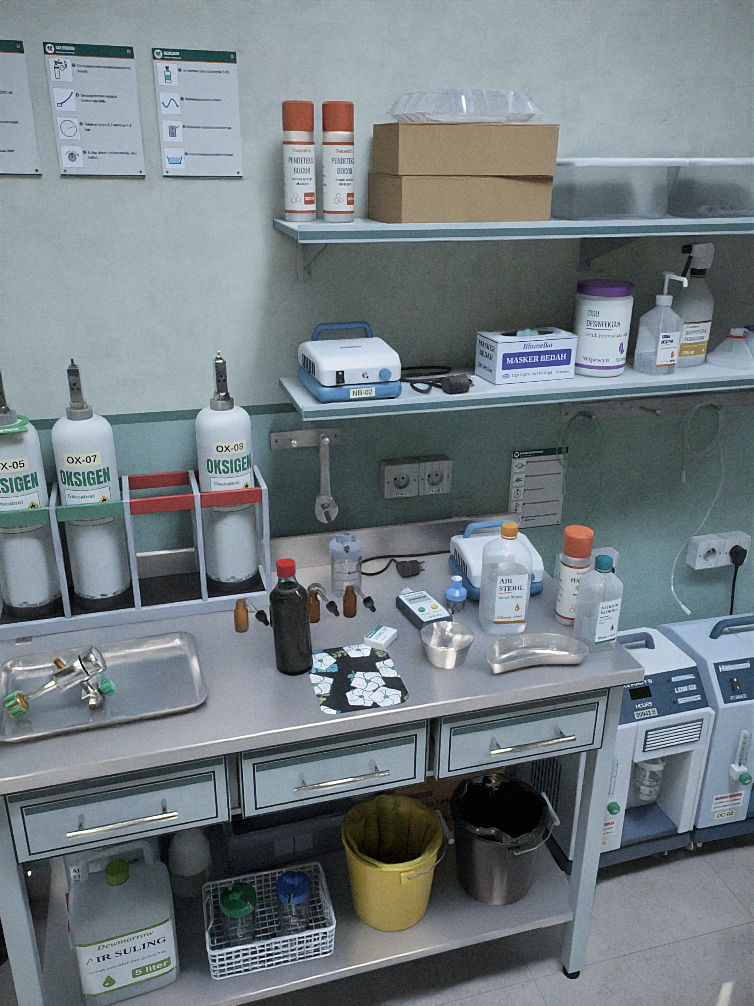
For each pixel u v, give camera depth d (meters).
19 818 1.354
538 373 1.771
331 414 1.596
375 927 1.825
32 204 1.551
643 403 2.080
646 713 2.007
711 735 2.102
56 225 1.574
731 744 2.117
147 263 1.643
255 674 1.567
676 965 1.988
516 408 1.992
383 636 1.654
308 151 1.548
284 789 1.483
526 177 1.563
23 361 1.648
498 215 1.573
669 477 2.196
